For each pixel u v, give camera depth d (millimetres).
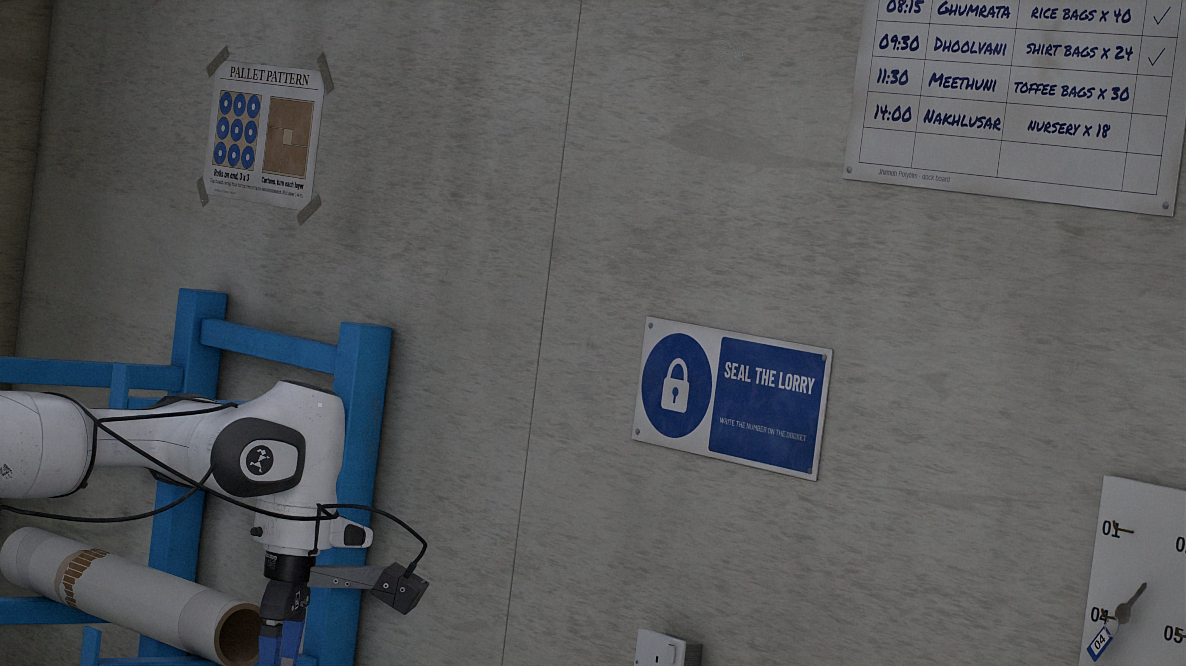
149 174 4655
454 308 4030
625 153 3771
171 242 4595
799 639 3482
